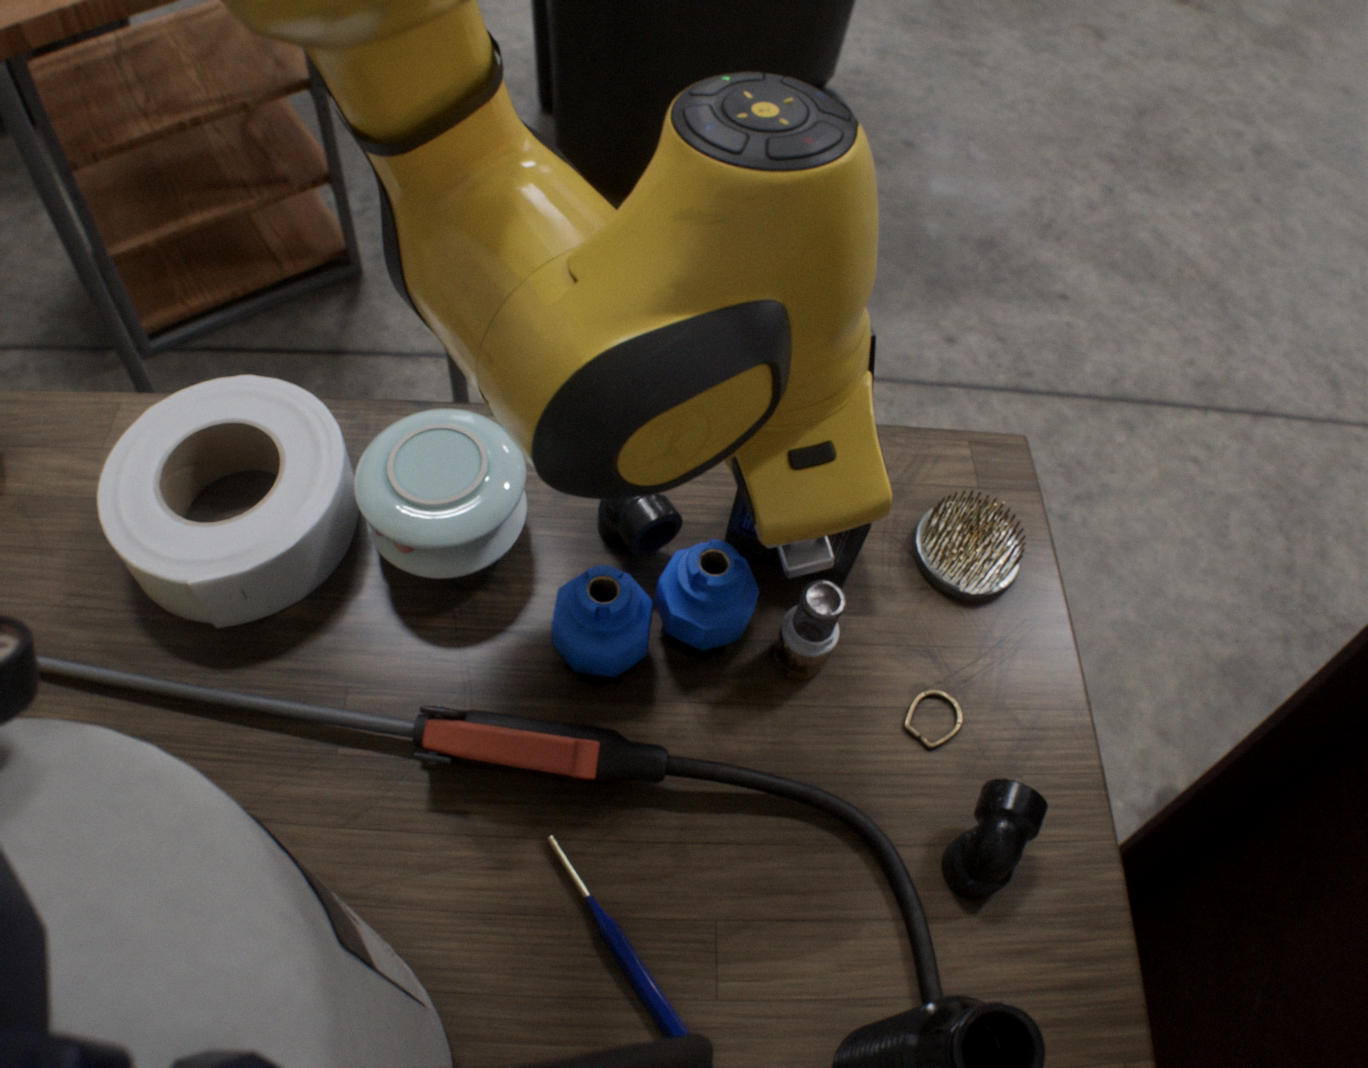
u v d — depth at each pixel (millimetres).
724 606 537
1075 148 2533
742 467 440
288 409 592
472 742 495
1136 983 490
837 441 438
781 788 523
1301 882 784
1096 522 1820
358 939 304
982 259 2217
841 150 329
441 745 500
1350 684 671
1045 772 556
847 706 571
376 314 1968
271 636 565
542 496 635
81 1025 174
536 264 355
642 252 336
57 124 1537
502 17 2665
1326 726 727
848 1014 475
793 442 439
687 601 539
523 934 486
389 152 341
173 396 591
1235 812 868
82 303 1938
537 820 520
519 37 2605
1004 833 485
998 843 484
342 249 1980
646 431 350
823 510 432
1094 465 1898
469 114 347
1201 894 937
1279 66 3021
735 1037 466
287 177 1811
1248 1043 824
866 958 492
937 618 608
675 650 582
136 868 208
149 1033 185
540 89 2355
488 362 364
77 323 1905
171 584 525
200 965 203
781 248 341
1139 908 1055
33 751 229
